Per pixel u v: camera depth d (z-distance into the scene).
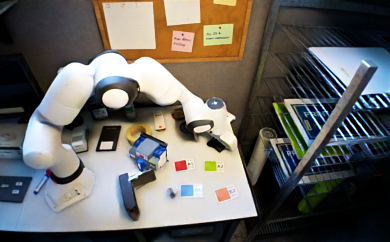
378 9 0.955
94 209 0.854
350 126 0.948
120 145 1.088
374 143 1.072
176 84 0.717
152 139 0.969
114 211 0.853
